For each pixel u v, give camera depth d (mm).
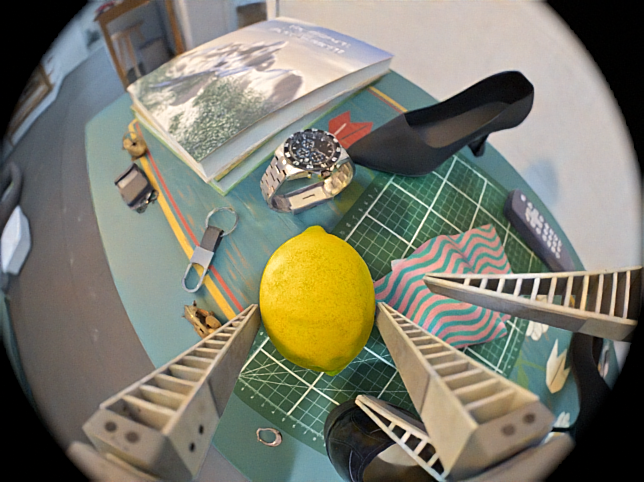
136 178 230
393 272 215
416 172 246
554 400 161
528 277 81
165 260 211
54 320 645
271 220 233
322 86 237
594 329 51
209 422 67
